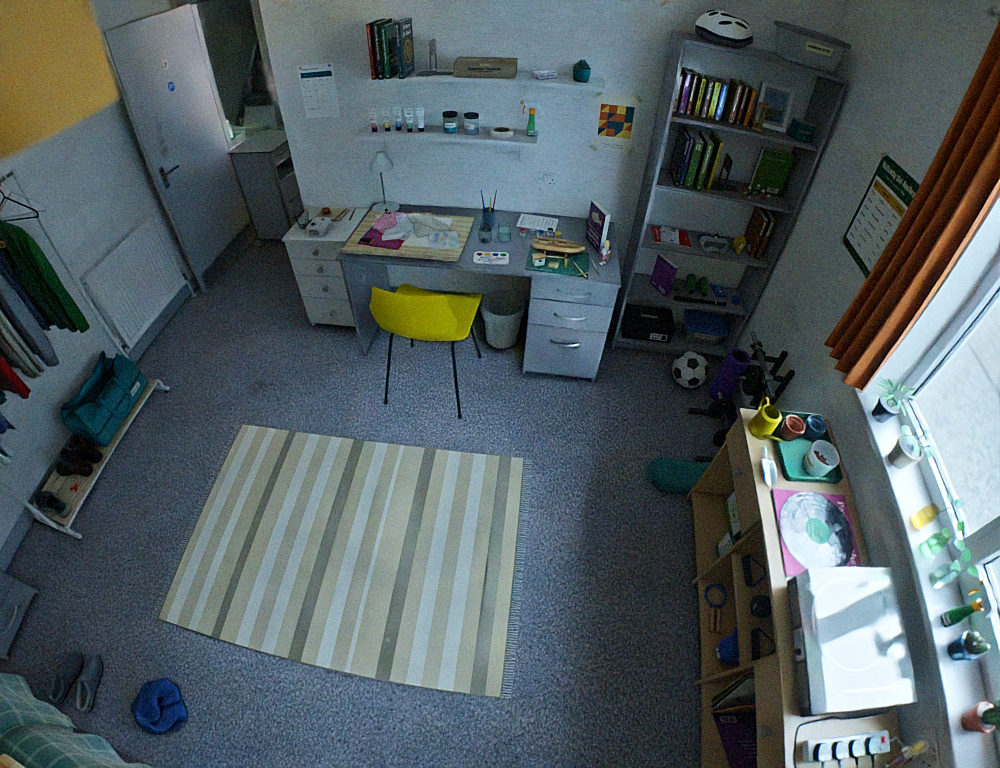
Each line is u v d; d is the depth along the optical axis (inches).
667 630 70.70
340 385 105.50
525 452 94.33
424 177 97.99
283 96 85.85
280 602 73.00
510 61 72.68
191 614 70.04
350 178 100.17
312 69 80.96
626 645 69.43
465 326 91.21
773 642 54.13
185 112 102.28
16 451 74.59
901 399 54.05
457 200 101.38
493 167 94.03
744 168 82.26
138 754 53.24
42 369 65.53
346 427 97.89
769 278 90.69
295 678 65.02
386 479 89.70
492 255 88.22
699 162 77.79
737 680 54.50
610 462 92.74
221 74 181.04
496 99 82.61
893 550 45.70
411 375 107.59
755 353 79.44
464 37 73.97
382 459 92.64
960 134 34.17
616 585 76.31
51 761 32.30
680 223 94.90
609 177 91.42
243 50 190.66
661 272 99.02
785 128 70.24
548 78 73.95
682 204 91.43
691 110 72.89
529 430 97.86
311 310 113.44
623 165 88.80
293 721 60.50
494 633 71.03
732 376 96.09
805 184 72.53
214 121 114.73
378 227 91.69
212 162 118.73
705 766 53.38
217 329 118.45
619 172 90.15
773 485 57.12
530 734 60.71
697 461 92.13
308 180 101.58
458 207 101.33
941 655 33.16
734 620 67.97
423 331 84.40
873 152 53.97
